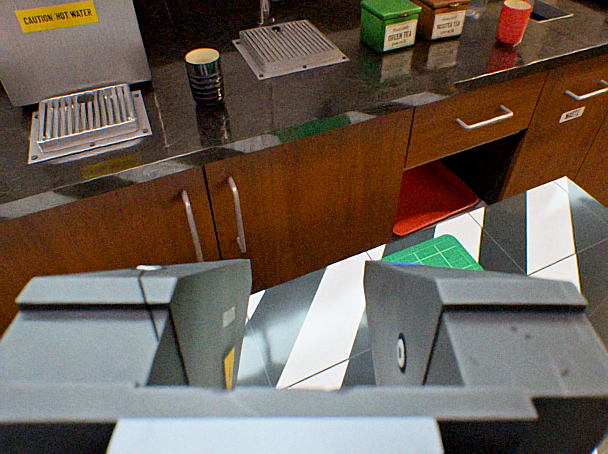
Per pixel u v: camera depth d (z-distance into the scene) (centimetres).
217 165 79.0
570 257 82.0
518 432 5.3
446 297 6.8
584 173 150.6
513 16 101.8
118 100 84.7
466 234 85.9
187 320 7.7
